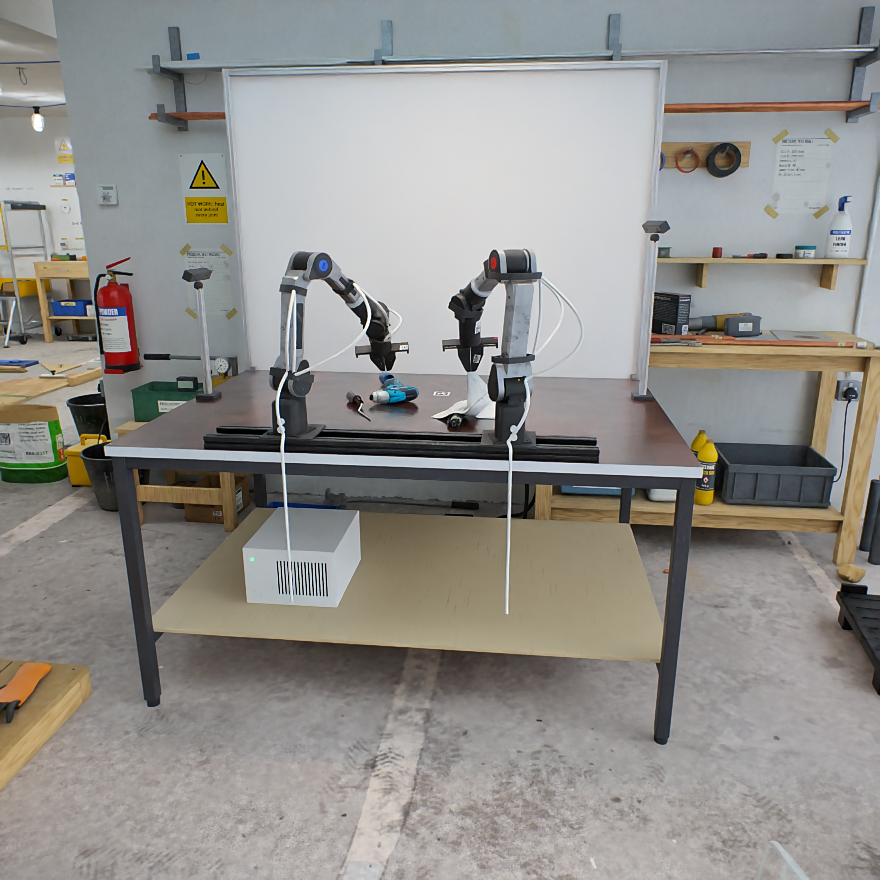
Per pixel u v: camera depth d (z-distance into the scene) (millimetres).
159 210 3291
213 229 3286
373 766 1820
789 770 1809
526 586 2234
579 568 2350
